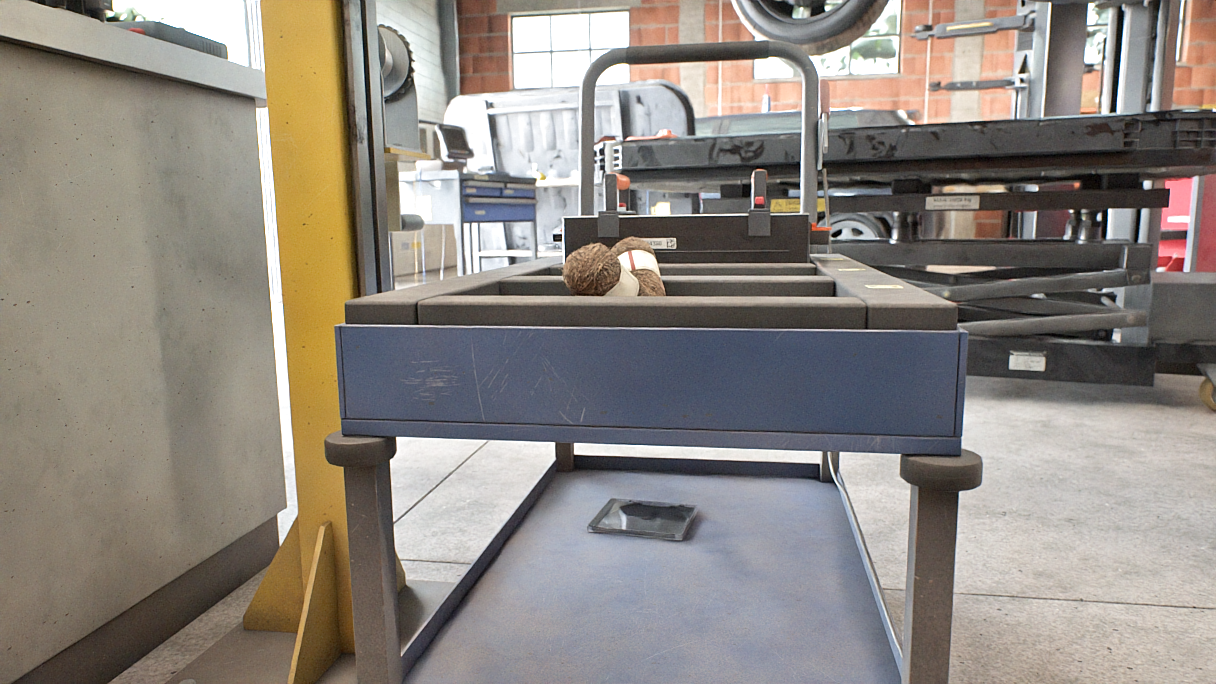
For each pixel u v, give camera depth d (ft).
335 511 3.734
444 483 6.431
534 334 2.147
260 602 4.054
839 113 22.190
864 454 7.057
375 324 2.239
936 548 2.060
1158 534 5.239
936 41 32.429
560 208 19.644
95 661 3.624
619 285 2.306
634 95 17.931
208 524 4.326
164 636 4.055
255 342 4.718
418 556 5.048
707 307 2.081
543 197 19.732
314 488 3.733
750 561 3.588
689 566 3.545
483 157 20.011
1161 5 12.791
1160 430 7.698
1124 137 7.125
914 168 8.086
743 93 33.950
